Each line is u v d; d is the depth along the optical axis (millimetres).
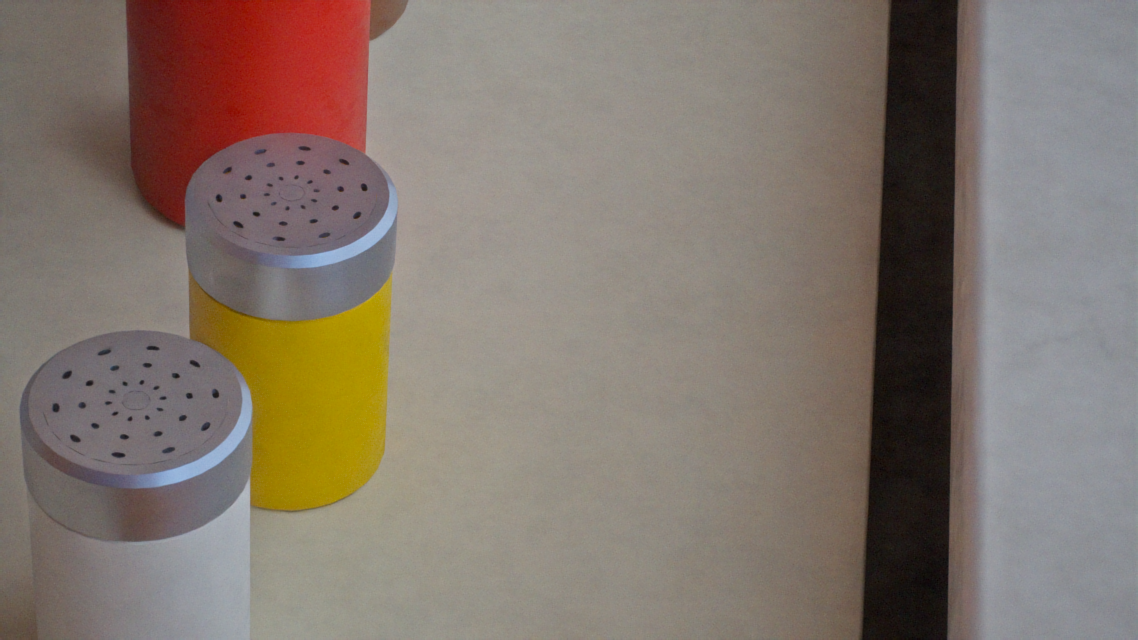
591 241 807
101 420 623
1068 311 707
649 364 771
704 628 703
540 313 783
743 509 734
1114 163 751
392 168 824
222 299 679
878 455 804
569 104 852
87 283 779
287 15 746
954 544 669
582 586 710
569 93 855
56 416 623
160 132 778
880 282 858
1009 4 800
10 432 735
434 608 702
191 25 748
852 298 797
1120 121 765
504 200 817
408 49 866
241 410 629
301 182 687
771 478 743
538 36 875
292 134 700
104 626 642
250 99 761
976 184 743
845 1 900
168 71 762
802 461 748
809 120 854
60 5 870
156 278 782
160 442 620
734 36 882
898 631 756
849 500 739
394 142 833
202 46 751
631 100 855
